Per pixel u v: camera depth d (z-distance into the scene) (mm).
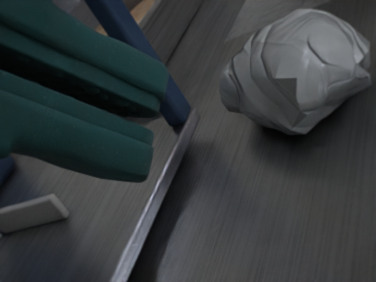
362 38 467
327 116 462
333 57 418
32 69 109
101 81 116
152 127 554
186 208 468
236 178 463
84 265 432
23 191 601
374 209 358
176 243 439
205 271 397
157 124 553
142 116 136
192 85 649
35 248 493
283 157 451
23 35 102
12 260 498
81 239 464
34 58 105
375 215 354
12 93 101
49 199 494
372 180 379
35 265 471
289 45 428
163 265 427
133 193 476
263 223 403
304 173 422
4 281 478
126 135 121
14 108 100
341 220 366
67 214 505
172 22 768
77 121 112
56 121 107
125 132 121
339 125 444
